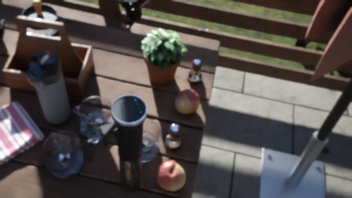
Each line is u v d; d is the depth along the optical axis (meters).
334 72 2.583
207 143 2.183
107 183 1.182
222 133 2.230
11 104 1.297
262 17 2.082
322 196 2.043
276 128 2.282
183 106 1.307
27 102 1.334
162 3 2.135
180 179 1.139
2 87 1.363
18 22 1.232
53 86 1.140
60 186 1.166
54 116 1.239
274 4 2.002
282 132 2.269
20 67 1.391
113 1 2.161
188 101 1.304
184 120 1.340
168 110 1.360
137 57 1.504
